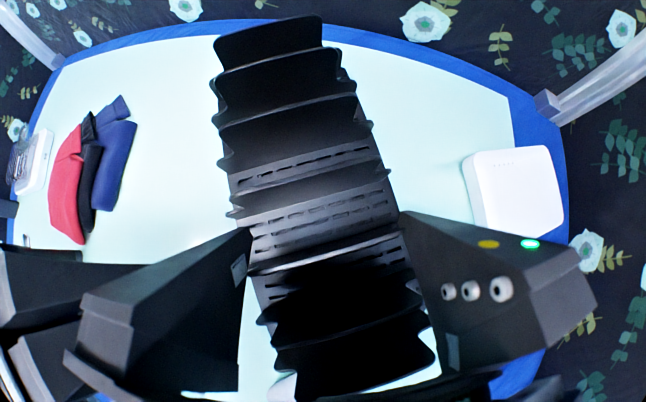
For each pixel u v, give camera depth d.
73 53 0.278
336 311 0.129
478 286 0.052
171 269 0.059
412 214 0.111
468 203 0.233
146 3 0.214
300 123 0.141
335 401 0.054
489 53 0.242
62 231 0.188
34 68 0.190
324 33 0.275
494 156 0.213
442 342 0.071
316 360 0.136
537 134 0.261
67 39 0.217
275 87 0.156
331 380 0.107
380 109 0.251
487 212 0.202
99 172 0.205
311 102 0.121
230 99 0.152
